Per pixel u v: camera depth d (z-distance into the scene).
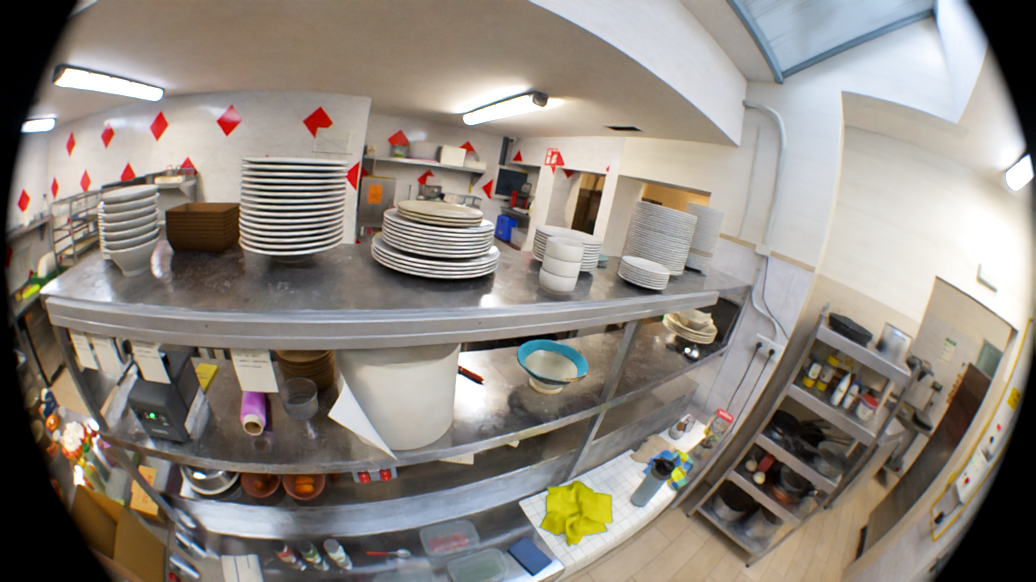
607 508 0.876
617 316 0.712
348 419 0.438
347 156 2.091
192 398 0.383
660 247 1.025
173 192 1.310
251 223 0.417
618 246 2.542
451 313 0.504
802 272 1.109
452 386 0.647
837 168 0.911
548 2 0.644
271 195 0.412
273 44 0.795
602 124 1.973
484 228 0.685
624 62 0.900
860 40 0.517
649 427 1.364
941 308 0.956
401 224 0.632
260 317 0.331
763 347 1.254
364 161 2.991
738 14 0.736
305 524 0.542
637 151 2.091
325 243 0.526
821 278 1.289
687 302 0.898
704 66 1.039
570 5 0.675
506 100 1.806
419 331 0.465
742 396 1.348
